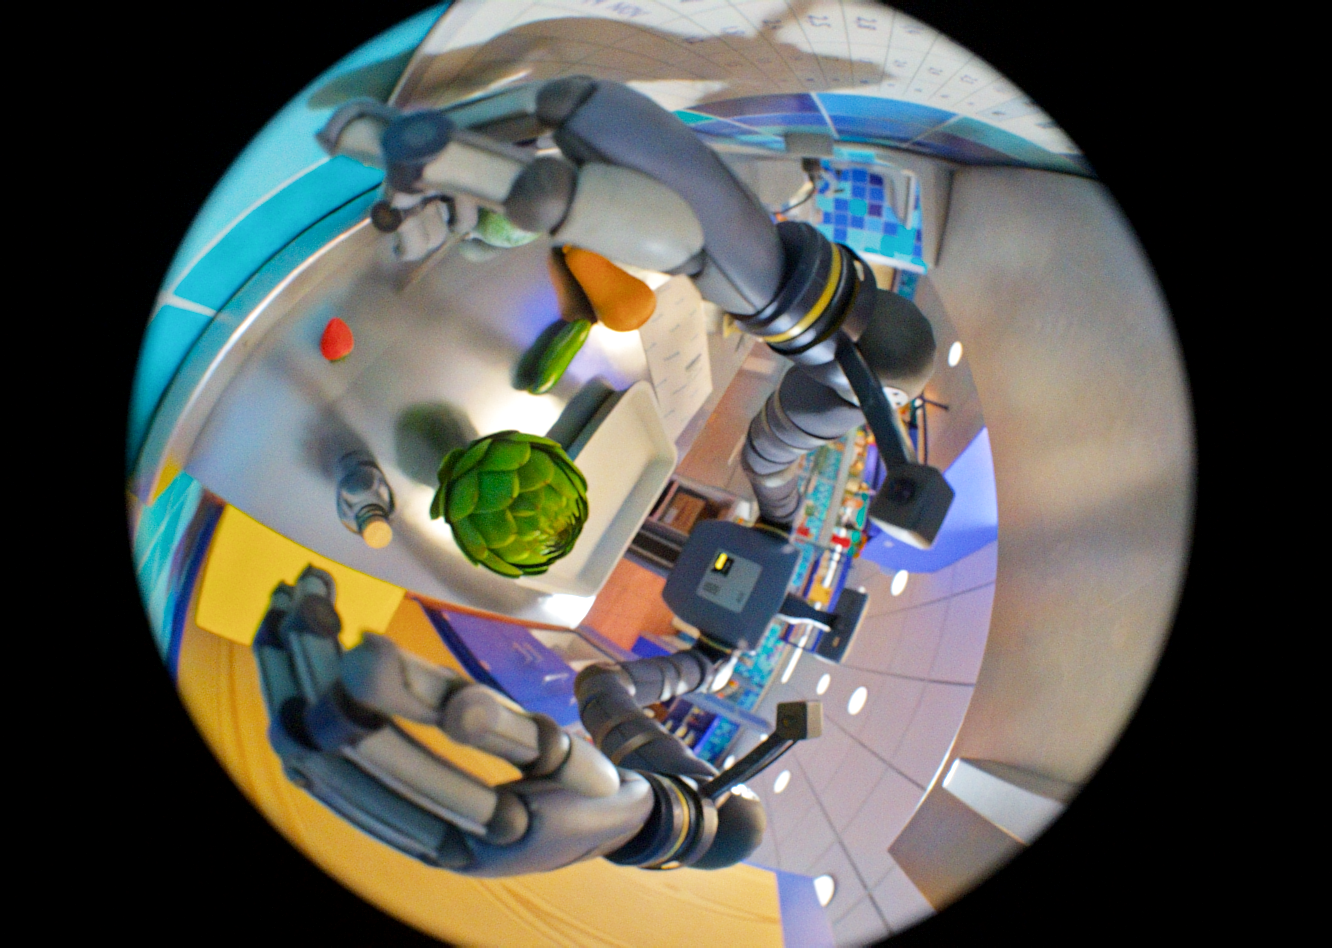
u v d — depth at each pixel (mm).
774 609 576
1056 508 76
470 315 184
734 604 599
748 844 68
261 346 57
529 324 235
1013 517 121
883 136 134
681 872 221
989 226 124
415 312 145
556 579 368
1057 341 74
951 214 213
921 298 3156
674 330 434
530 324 236
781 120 147
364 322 116
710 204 56
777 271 81
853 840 474
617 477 449
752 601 592
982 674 88
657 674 417
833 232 1276
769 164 420
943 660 996
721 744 4386
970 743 59
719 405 2222
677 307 424
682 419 547
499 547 153
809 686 2952
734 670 5332
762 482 415
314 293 76
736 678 3247
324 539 125
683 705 5079
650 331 391
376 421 149
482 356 209
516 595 334
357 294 103
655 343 411
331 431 120
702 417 667
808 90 58
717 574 628
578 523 204
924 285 2978
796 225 79
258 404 66
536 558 166
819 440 212
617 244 60
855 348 95
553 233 58
